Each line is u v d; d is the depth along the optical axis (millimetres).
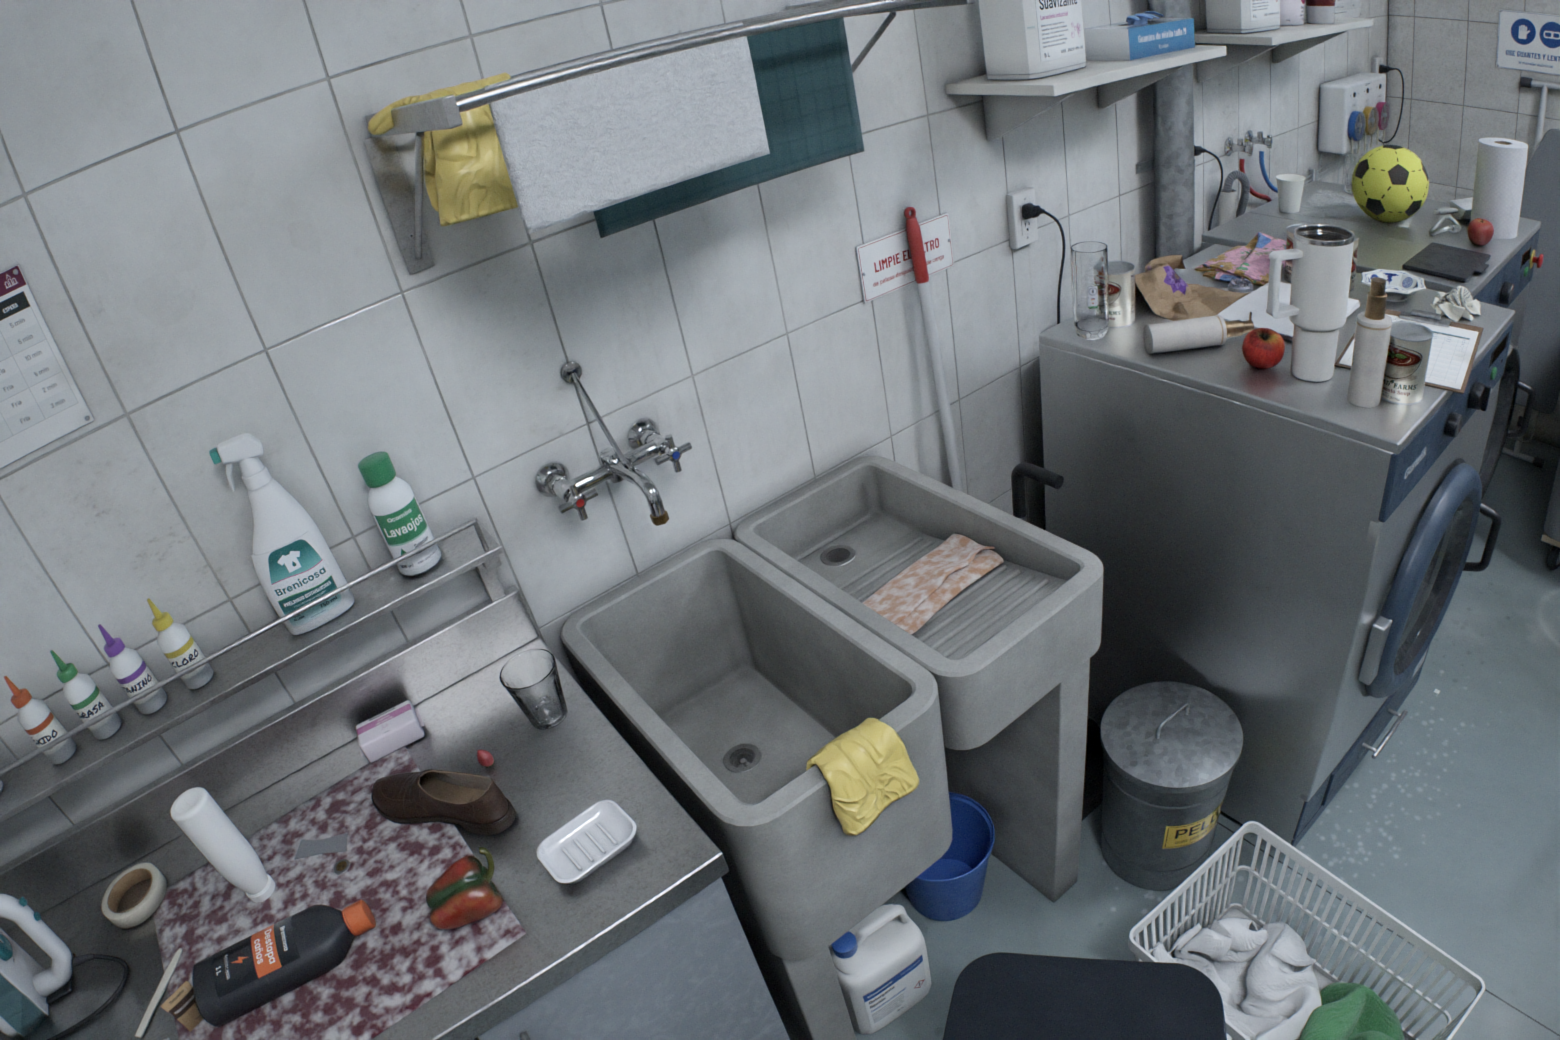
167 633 1028
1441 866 1627
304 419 1121
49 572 968
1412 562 1397
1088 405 1692
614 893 995
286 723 1223
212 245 973
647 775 1147
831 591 1410
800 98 1196
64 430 929
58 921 1039
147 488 1020
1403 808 1775
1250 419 1394
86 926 1029
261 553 1068
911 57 1496
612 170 873
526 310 1261
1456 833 1680
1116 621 1904
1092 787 2042
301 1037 866
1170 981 1187
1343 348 1455
